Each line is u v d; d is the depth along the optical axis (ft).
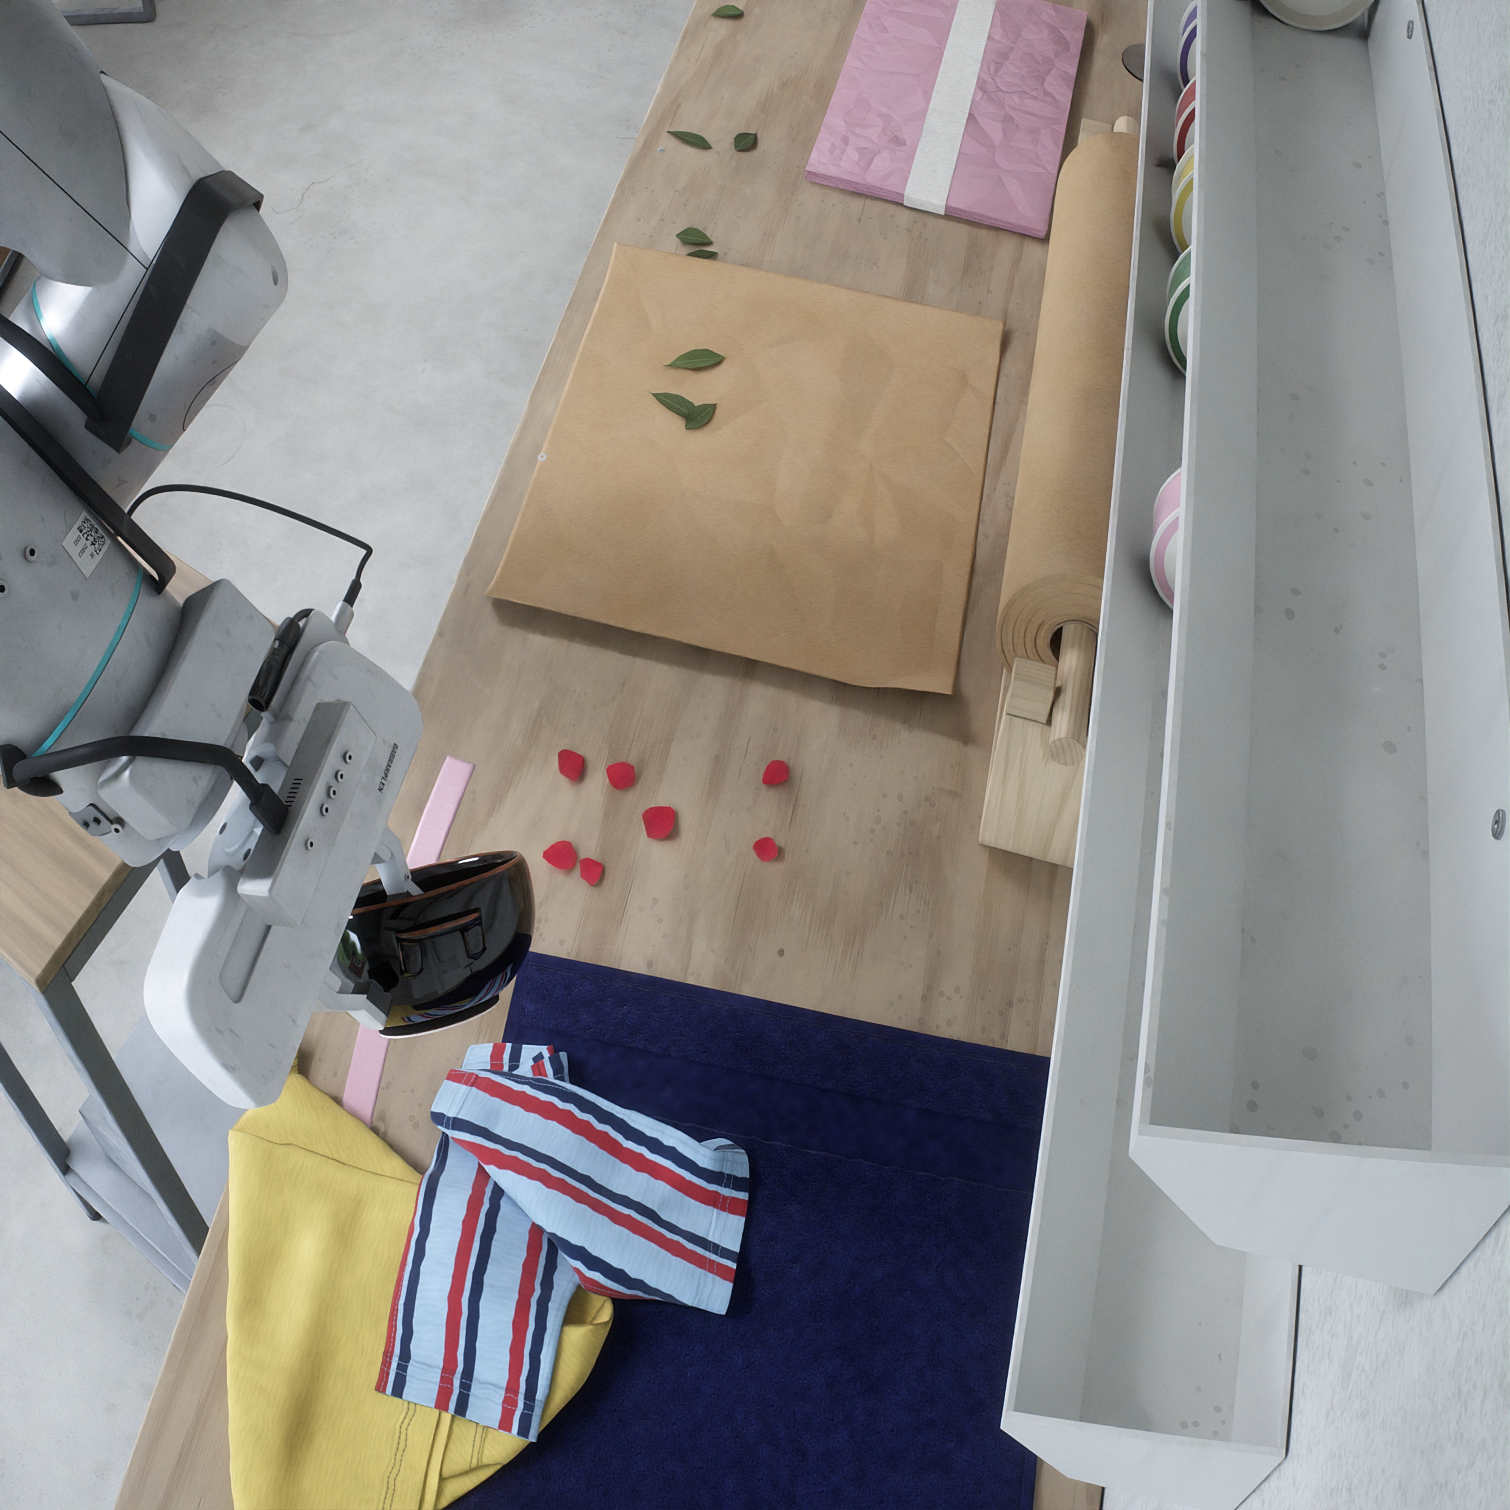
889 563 4.193
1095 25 5.633
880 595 4.134
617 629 4.082
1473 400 1.707
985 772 3.834
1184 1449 1.827
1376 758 1.717
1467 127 1.887
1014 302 4.761
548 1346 3.001
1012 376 4.582
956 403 4.519
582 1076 3.404
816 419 4.483
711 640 4.029
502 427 8.750
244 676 2.218
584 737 3.902
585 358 4.630
